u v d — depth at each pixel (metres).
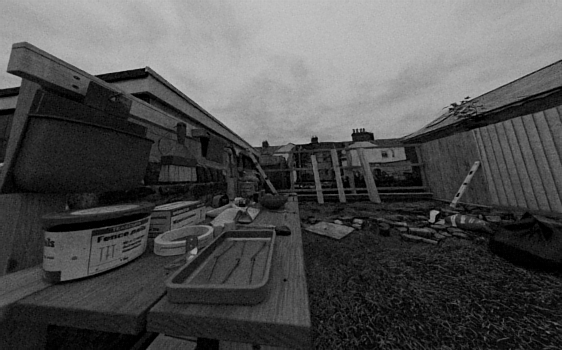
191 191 0.850
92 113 0.271
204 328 0.125
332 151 4.156
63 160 0.214
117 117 0.308
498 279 0.860
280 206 0.554
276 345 0.116
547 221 1.543
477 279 0.861
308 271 0.970
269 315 0.126
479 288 0.799
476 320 0.629
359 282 0.873
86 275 0.181
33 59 0.218
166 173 0.391
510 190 2.315
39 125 0.208
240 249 0.243
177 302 0.140
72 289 0.166
